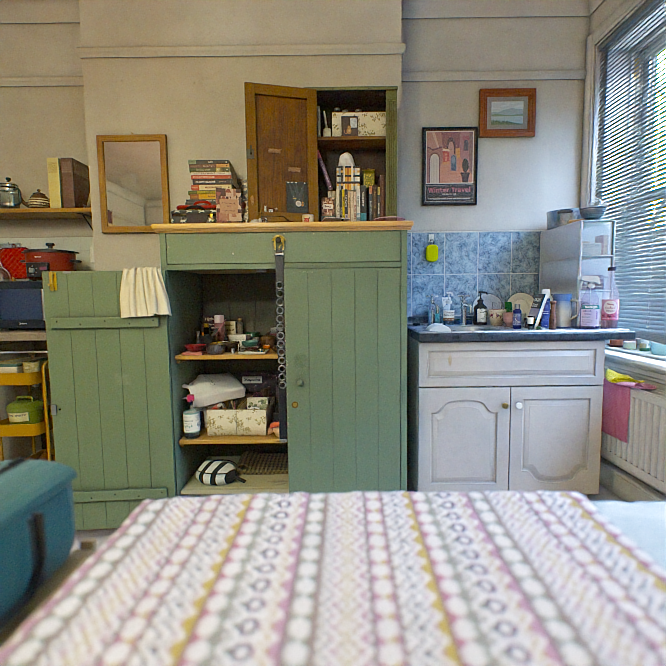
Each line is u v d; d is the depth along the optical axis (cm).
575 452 208.6
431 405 206.5
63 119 253.0
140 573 75.2
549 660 55.9
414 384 215.7
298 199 205.2
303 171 205.4
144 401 183.7
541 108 252.4
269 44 221.1
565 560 76.6
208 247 181.2
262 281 228.4
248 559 78.0
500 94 249.7
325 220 187.9
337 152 224.9
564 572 73.4
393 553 79.4
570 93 251.7
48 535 88.5
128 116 225.0
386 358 185.0
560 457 208.8
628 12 214.4
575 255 222.6
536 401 207.0
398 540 83.7
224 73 223.1
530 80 251.0
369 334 183.6
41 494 87.9
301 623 62.7
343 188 214.8
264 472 210.9
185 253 181.4
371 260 181.7
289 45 219.8
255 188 199.2
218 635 60.3
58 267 230.7
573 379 205.4
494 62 250.2
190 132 225.7
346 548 81.4
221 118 225.1
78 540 190.2
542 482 209.9
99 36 221.5
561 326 218.5
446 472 209.5
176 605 66.8
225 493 194.5
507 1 243.4
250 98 195.4
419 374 205.2
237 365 232.4
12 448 241.4
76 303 178.2
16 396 244.9
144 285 176.8
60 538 92.5
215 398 207.0
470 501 97.6
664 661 55.4
